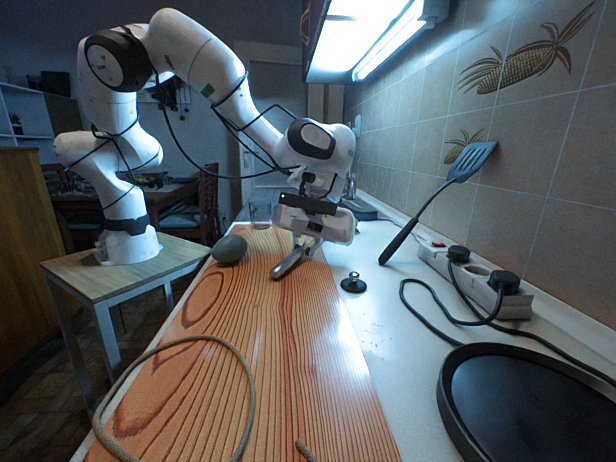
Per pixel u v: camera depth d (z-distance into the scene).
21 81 2.521
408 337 0.345
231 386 0.268
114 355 0.677
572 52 0.370
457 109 0.616
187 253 0.882
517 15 0.456
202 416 0.238
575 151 0.367
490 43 0.516
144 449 0.212
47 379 1.240
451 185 0.640
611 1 0.325
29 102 2.237
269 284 0.470
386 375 0.286
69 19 2.406
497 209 0.502
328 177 0.576
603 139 0.335
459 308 0.410
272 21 2.540
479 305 0.416
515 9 0.460
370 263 0.567
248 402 0.252
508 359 0.291
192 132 2.783
